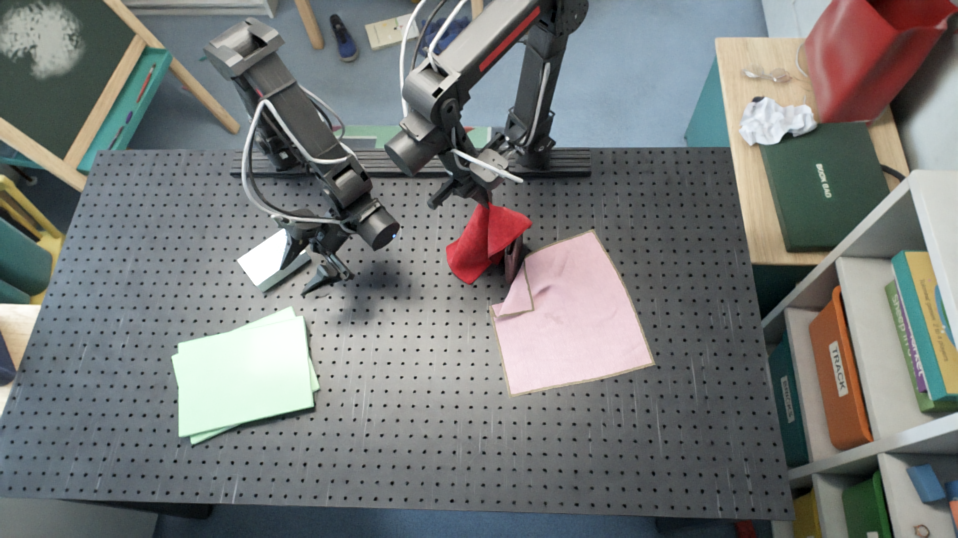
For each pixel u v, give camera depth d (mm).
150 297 1196
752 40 1806
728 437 1029
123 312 1185
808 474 1454
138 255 1238
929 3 1515
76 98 1748
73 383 1128
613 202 1235
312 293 1182
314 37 2445
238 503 1023
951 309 982
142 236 1257
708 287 1146
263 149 1174
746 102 1710
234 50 910
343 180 981
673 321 1121
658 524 1647
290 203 1273
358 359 1120
